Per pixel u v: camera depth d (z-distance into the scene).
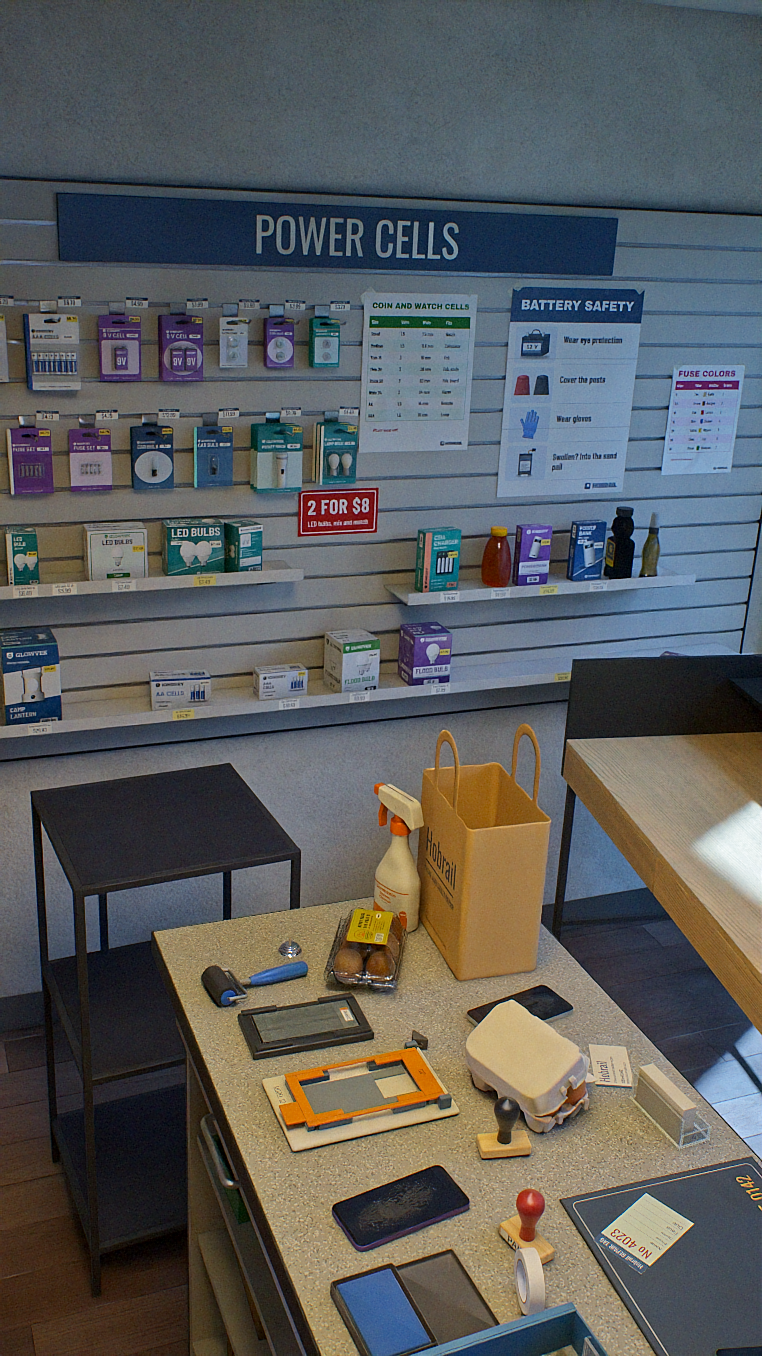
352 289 2.823
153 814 2.384
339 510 2.992
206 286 2.706
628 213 3.000
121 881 2.147
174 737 3.043
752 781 2.986
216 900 3.265
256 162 2.674
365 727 3.248
